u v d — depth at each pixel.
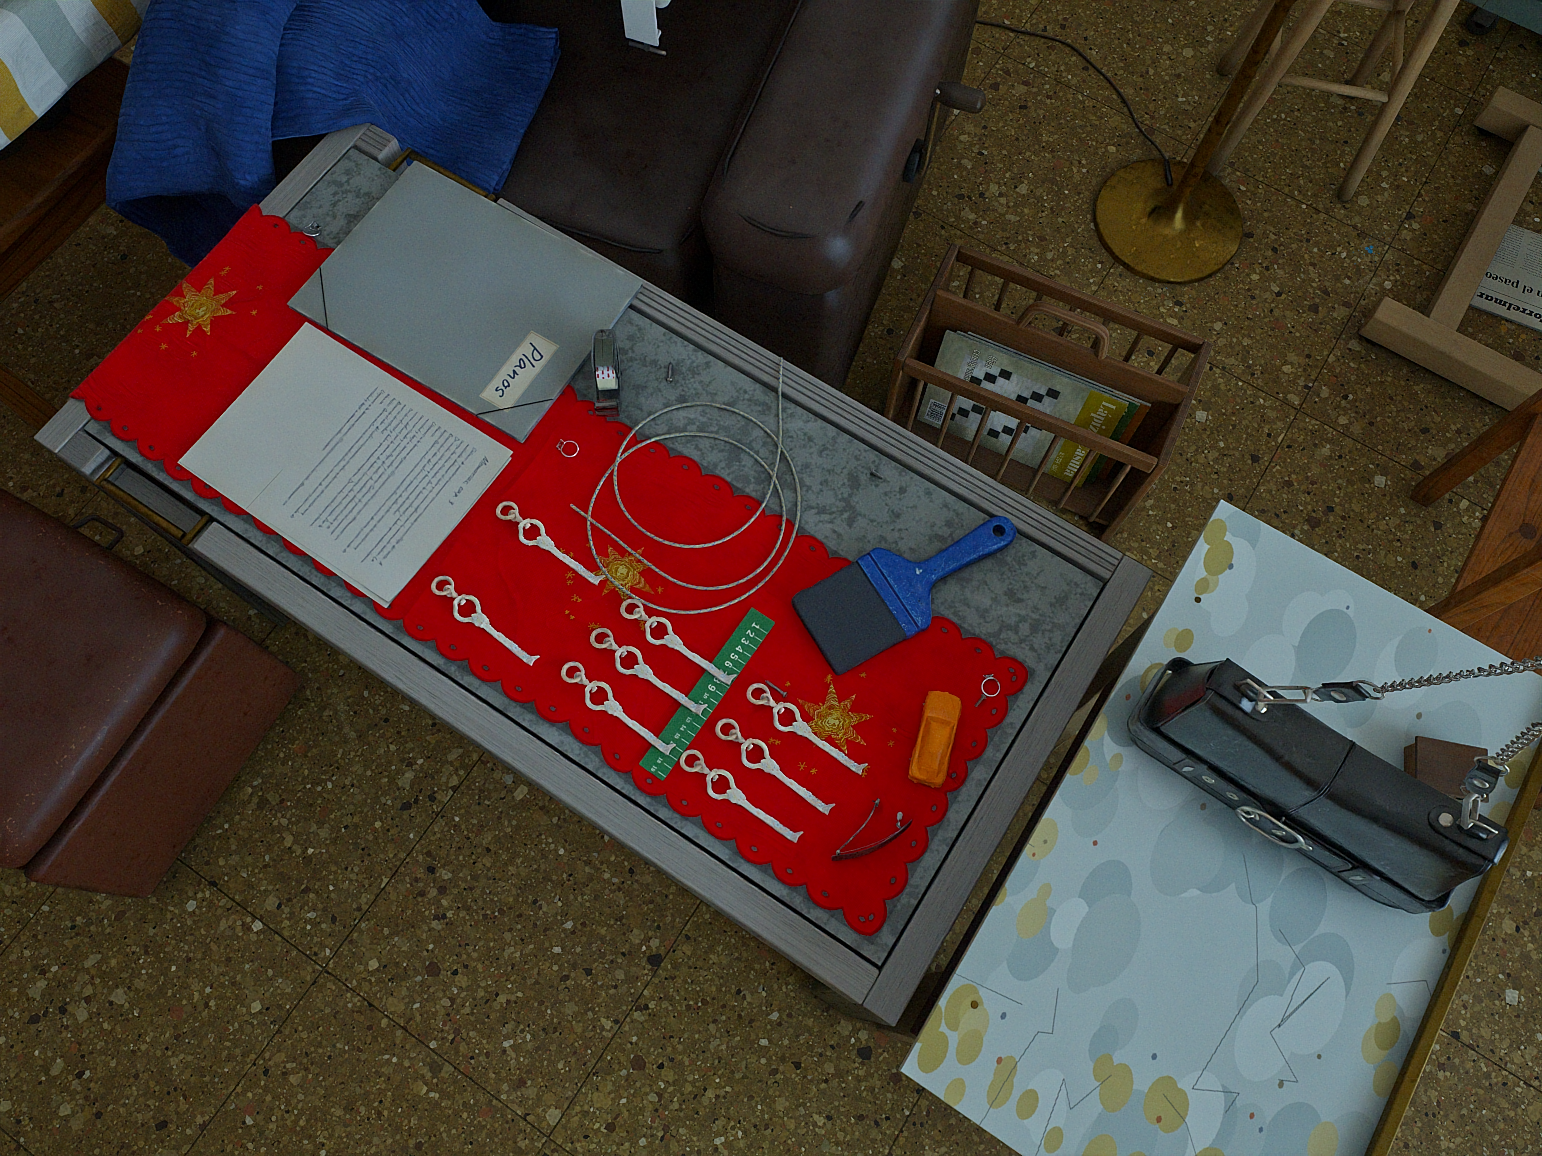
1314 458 1.936
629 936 1.667
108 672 1.394
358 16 1.424
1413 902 0.964
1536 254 2.071
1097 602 1.213
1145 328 1.689
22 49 1.367
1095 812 1.048
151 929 1.667
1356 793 0.916
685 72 1.622
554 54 1.617
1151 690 1.018
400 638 1.195
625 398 1.292
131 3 1.458
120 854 1.525
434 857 1.704
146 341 1.311
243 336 1.316
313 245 1.357
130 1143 1.571
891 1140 1.578
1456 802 0.901
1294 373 1.992
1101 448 1.623
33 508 1.485
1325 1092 0.969
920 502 1.251
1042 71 2.215
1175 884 1.027
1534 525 1.553
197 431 1.274
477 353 1.300
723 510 1.244
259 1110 1.586
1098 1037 0.983
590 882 1.693
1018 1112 0.963
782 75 1.406
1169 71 2.217
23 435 1.937
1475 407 1.971
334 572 1.214
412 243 1.351
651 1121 1.584
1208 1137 0.957
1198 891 1.025
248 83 1.349
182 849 1.666
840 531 1.238
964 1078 0.971
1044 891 1.024
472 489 1.248
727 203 1.353
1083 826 1.044
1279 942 1.010
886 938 1.095
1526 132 2.085
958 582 1.219
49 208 1.612
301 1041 1.617
